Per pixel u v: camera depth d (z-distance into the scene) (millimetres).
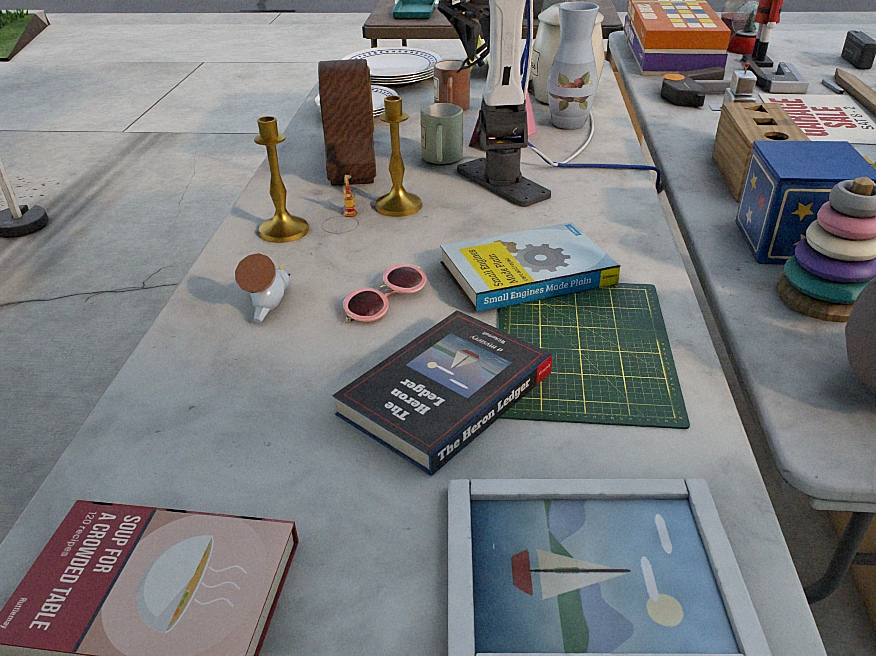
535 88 1716
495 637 618
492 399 827
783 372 907
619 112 1661
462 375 864
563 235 1137
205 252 1181
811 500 784
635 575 664
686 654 594
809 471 775
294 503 754
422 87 1834
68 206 3019
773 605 648
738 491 754
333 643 628
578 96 1521
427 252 1166
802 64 1922
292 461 802
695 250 1166
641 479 747
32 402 2026
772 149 1117
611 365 920
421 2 2660
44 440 1903
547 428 836
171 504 756
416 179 1391
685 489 735
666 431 828
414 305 1044
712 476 772
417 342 920
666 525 709
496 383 850
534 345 906
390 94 1714
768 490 1716
